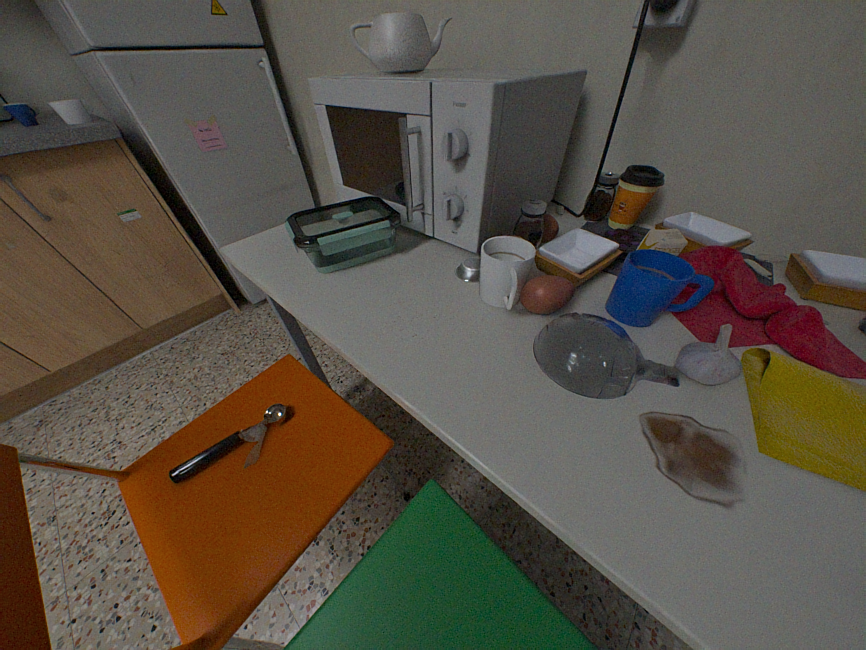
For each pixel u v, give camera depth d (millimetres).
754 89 459
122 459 1002
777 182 496
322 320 432
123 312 1191
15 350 1012
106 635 690
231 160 1194
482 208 474
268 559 447
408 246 592
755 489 253
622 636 670
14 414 1119
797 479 258
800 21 401
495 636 381
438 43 558
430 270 524
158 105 970
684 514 241
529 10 587
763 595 204
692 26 465
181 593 419
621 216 592
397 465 968
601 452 281
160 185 1403
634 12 497
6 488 355
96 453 1019
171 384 1233
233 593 418
